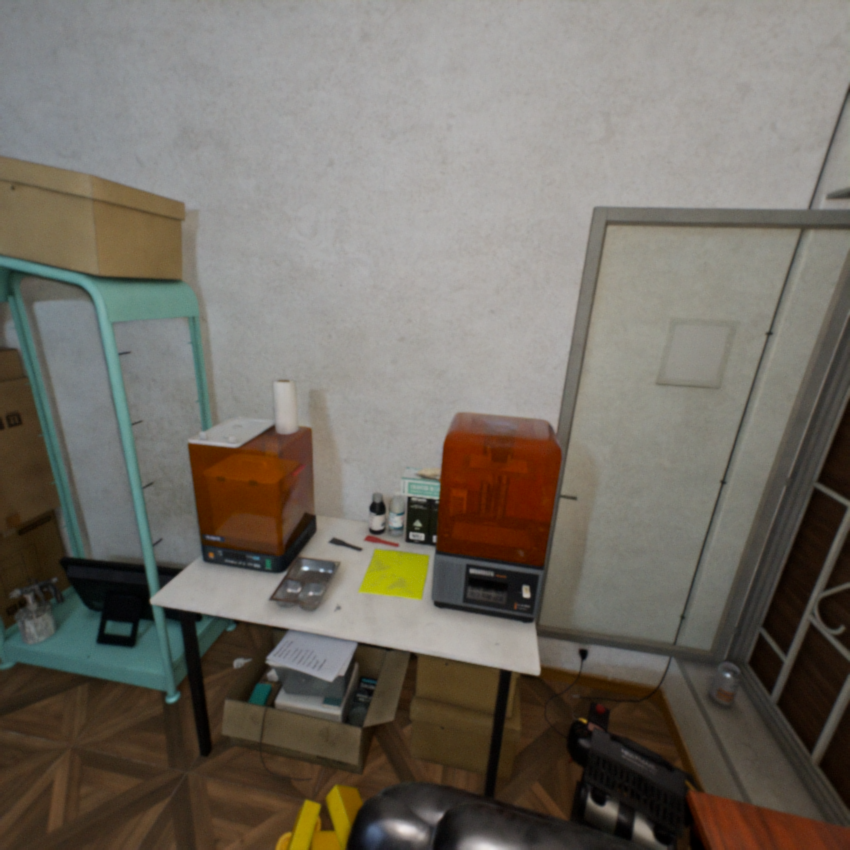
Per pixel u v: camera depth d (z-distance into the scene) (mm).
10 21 1503
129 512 2101
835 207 1222
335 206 1494
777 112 1213
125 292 1336
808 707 1375
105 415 1947
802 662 1413
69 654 1800
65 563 1854
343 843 1276
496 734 1279
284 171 1489
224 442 1379
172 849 1319
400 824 506
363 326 1607
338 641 1646
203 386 1726
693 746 1587
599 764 1367
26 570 2050
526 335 1512
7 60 1544
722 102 1226
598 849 463
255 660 1721
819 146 1219
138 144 1551
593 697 1863
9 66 1549
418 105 1357
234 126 1474
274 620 1268
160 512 2067
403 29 1305
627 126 1280
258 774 1518
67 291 1785
